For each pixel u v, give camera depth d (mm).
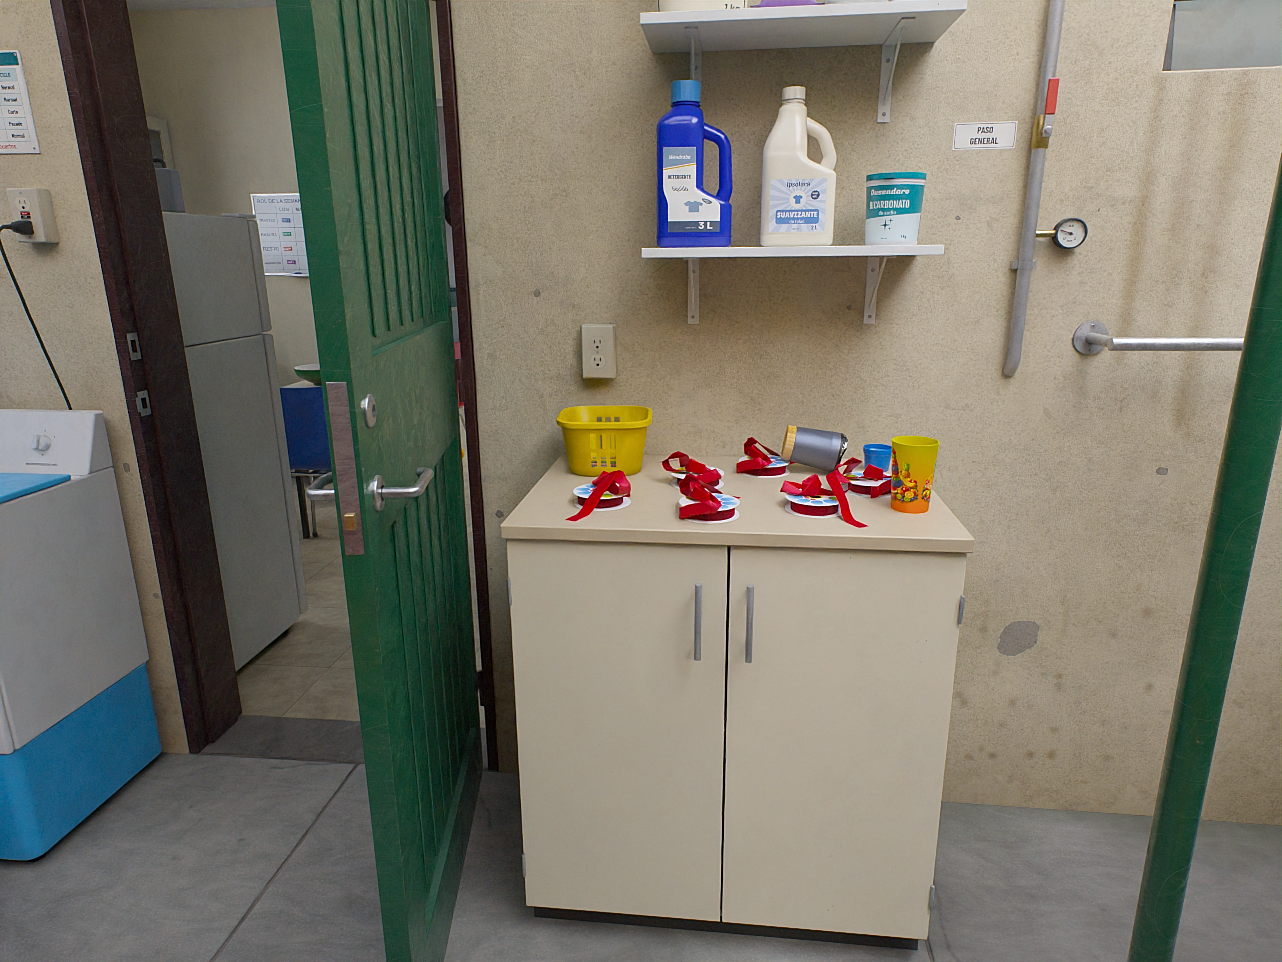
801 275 1741
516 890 1760
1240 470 802
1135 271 1667
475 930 1658
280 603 2872
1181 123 1587
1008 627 1901
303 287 5073
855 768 1457
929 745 1428
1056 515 1818
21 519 1759
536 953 1603
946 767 2016
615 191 1737
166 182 2397
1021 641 1906
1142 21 1549
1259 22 1635
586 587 1421
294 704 2498
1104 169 1622
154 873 1824
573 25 1659
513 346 1853
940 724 1415
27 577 1778
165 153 4864
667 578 1399
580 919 1676
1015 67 1592
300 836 1932
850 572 1359
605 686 1470
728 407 1836
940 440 1803
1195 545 1801
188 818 1999
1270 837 1910
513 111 1717
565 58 1677
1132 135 1601
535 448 1913
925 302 1727
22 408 2036
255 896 1754
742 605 1397
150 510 2069
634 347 1823
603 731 1495
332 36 1015
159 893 1767
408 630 1409
